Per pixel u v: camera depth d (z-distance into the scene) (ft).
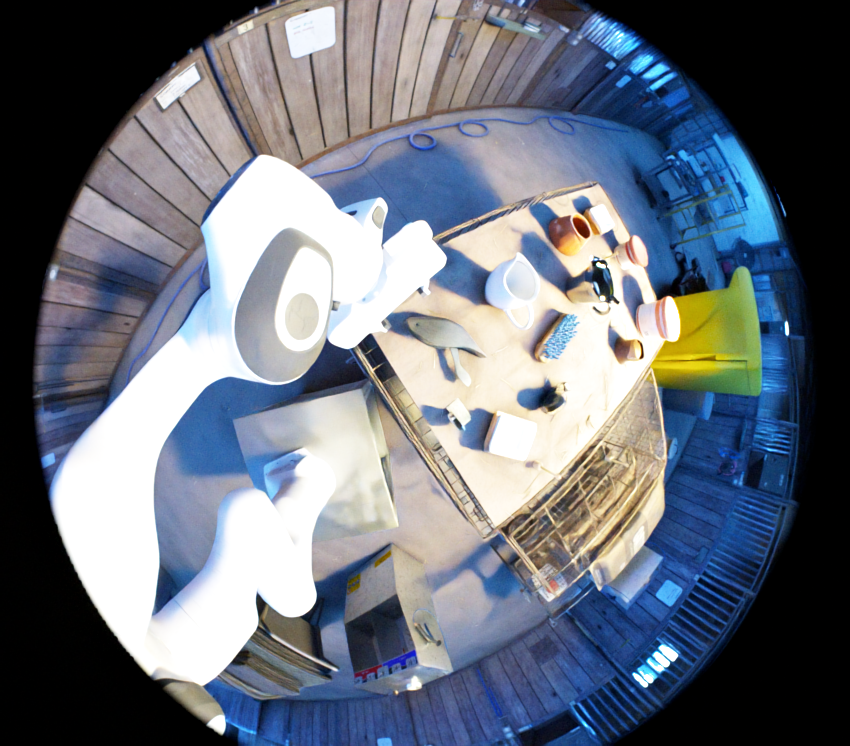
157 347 3.266
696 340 3.148
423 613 3.064
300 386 4.047
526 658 4.642
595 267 1.606
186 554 3.471
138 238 1.646
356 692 4.668
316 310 0.531
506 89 3.536
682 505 5.200
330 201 0.548
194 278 3.408
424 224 0.850
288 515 1.274
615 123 5.592
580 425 2.119
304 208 0.465
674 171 6.618
